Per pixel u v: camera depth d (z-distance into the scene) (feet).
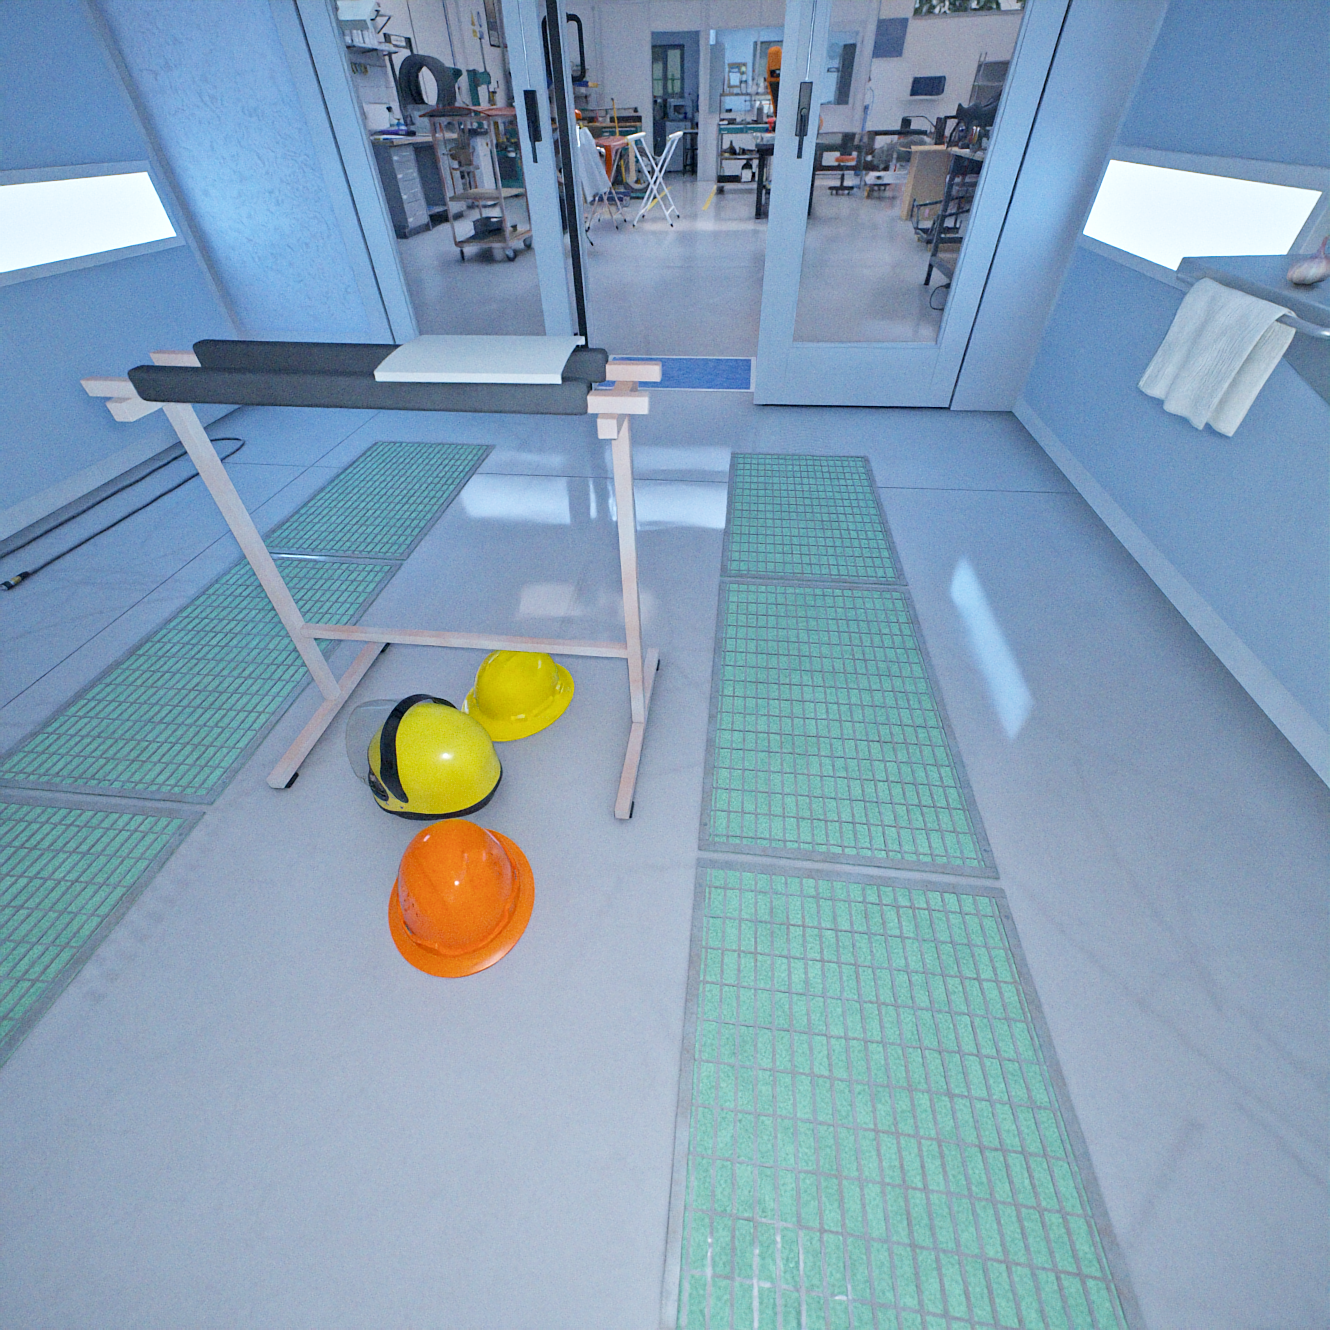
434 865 3.570
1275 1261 2.731
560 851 4.240
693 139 46.758
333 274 9.902
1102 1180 2.925
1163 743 4.859
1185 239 6.194
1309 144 5.094
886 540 7.176
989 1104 3.135
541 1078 3.254
